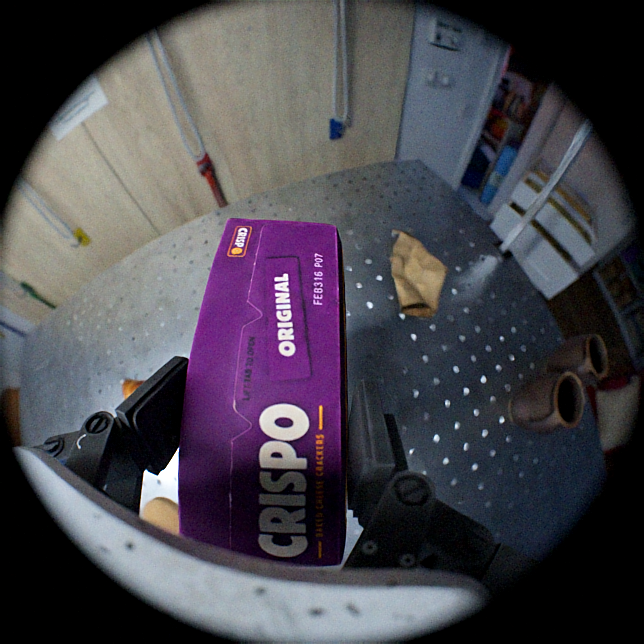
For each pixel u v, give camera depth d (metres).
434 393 0.407
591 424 0.316
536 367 0.403
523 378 0.397
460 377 0.414
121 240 0.730
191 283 0.533
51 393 0.418
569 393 0.274
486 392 0.396
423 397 0.405
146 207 0.680
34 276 0.544
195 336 0.087
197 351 0.084
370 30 0.364
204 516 0.058
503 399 0.386
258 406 0.078
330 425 0.079
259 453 0.071
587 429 0.314
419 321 0.466
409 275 0.494
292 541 0.058
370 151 0.850
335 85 0.514
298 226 0.118
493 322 0.454
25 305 0.593
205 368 0.082
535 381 0.313
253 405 0.078
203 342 0.086
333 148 0.791
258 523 0.060
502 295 0.480
